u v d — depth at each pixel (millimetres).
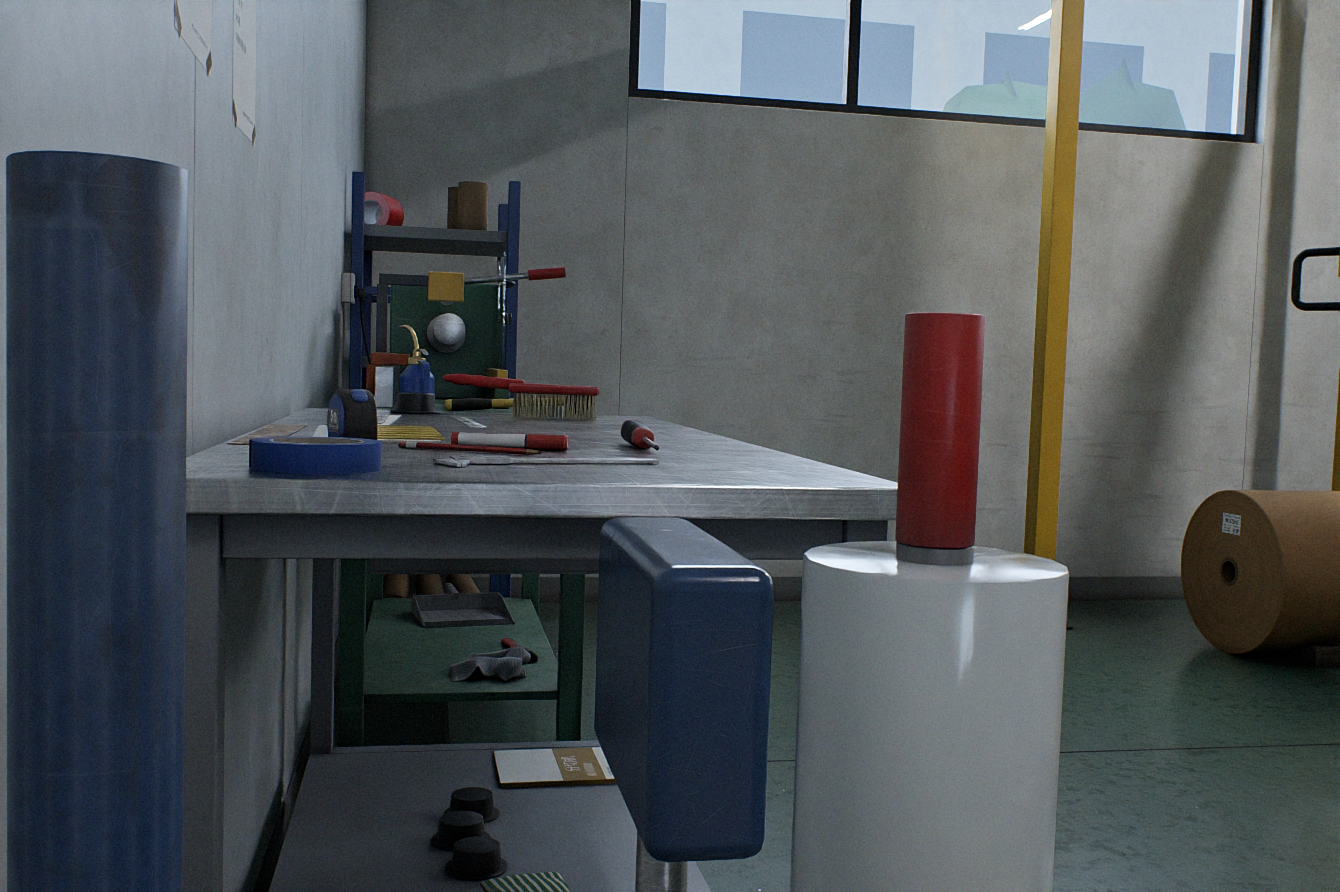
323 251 3007
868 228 5096
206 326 1454
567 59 4817
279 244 2136
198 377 1411
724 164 4963
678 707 630
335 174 3328
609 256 4901
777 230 5023
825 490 1098
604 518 1091
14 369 316
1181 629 4811
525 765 2290
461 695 2663
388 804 2094
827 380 5107
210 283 1475
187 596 1020
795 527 1125
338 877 1794
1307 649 4265
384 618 3390
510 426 1931
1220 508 4470
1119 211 5303
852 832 357
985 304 5216
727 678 633
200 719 1029
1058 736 367
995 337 5235
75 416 312
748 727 637
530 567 1568
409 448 1393
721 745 635
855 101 5121
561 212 4853
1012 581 346
